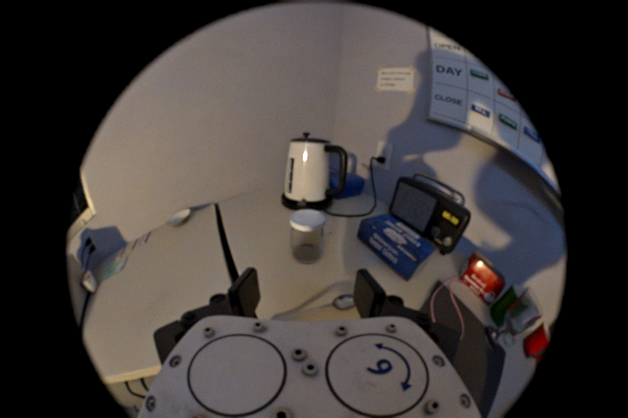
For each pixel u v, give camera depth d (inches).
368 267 11.70
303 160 14.68
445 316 7.85
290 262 11.59
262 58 8.26
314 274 10.85
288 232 14.58
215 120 12.41
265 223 15.64
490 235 10.04
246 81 10.44
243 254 11.85
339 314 8.56
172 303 7.25
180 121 9.07
